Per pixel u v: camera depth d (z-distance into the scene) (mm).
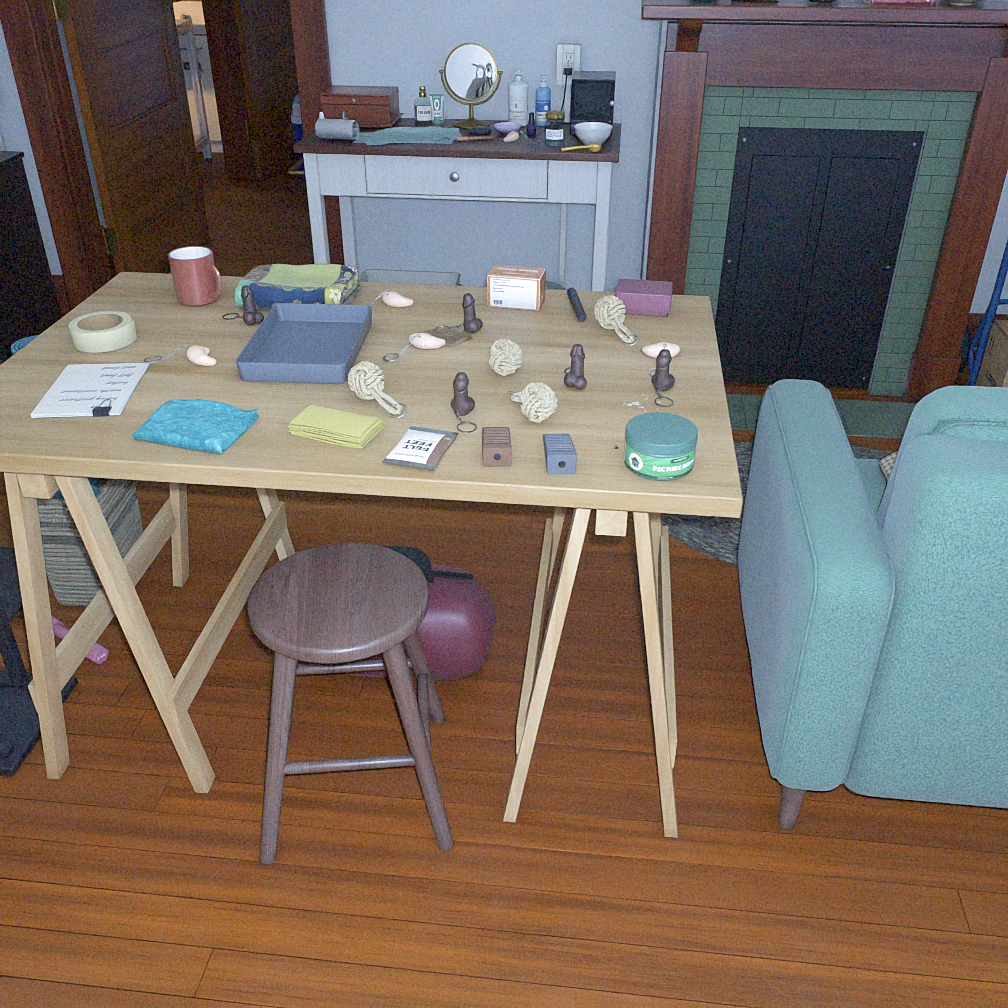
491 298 1875
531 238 3422
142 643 1656
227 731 1971
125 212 3789
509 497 1351
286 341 1737
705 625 2248
